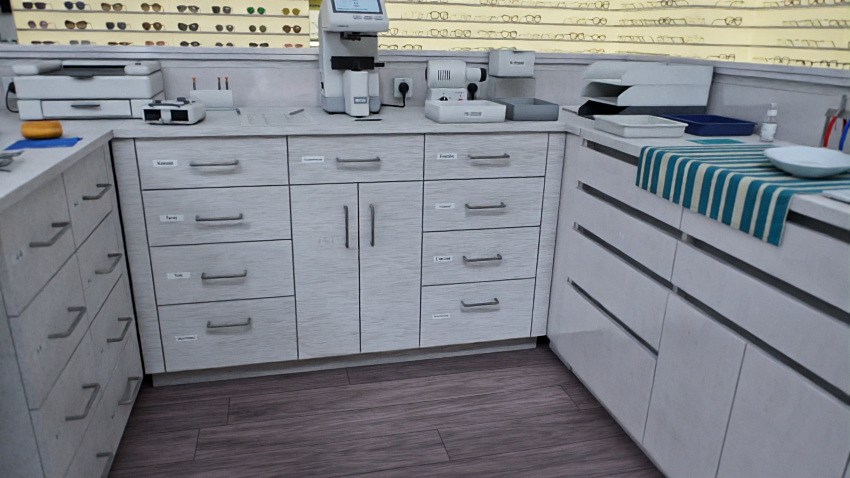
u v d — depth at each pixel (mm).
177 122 1772
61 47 2029
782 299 1171
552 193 2100
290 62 2233
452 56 2350
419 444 1805
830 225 1108
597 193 1926
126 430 1834
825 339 1080
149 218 1810
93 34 4137
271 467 1694
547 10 4820
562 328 2125
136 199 1784
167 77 2152
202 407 1957
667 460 1564
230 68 2192
